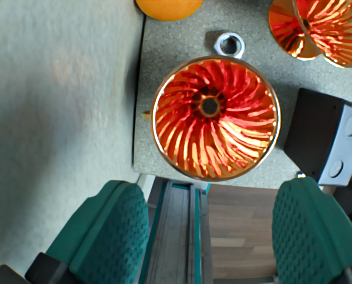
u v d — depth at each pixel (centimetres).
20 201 6.6
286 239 5.6
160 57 23.2
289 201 5.9
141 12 20.5
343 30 14.4
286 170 27.5
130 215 6.9
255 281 171.8
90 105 13.6
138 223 7.4
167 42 22.5
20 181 6.7
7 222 5.4
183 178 28.8
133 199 7.2
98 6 10.7
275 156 26.8
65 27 8.1
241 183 28.6
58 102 9.4
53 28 7.2
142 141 27.2
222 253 159.5
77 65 10.6
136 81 25.4
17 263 5.4
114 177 21.7
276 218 7.3
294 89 23.2
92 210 5.4
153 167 28.5
